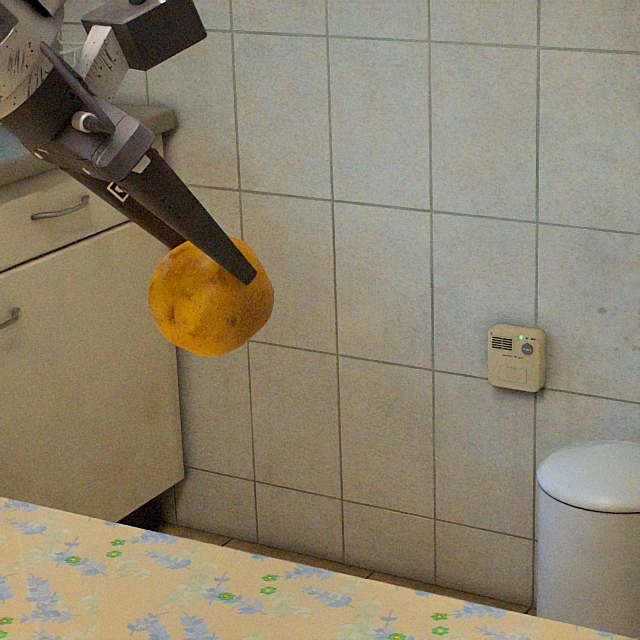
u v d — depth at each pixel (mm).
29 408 2851
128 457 3136
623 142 2650
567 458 2644
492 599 3046
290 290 3075
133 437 3142
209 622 1153
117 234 3010
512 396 2898
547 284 2797
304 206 3002
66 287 2897
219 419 3257
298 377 3126
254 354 3163
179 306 972
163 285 981
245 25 2951
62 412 2935
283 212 3030
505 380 2856
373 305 2990
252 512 3285
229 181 3071
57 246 2860
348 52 2860
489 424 2940
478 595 3065
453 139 2806
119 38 925
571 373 2824
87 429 3008
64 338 2912
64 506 2978
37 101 901
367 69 2850
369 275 2975
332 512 3181
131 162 889
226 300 968
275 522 3262
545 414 2874
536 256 2793
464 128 2789
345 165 2931
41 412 2882
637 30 2582
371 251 2958
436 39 2765
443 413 2983
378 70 2840
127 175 907
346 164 2930
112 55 930
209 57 3011
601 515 2518
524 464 2927
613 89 2632
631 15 2580
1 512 1342
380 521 3128
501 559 3013
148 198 915
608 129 2656
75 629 1149
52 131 912
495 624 1136
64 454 2957
